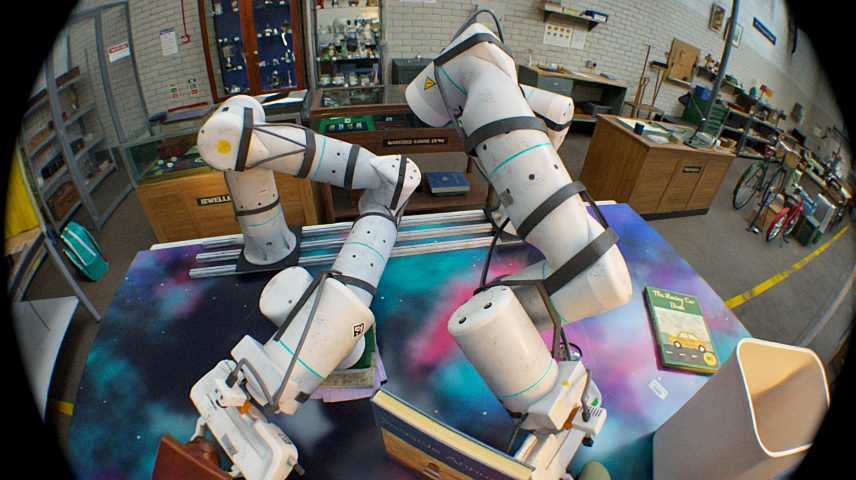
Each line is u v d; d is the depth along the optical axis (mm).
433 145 1928
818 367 289
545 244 404
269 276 822
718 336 711
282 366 378
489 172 447
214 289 767
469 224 1056
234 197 703
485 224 1026
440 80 476
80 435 367
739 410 293
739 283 2059
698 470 329
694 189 2586
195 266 825
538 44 3600
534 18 3369
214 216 1845
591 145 2797
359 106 1678
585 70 3938
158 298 716
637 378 630
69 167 1651
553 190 393
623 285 360
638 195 2438
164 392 524
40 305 1137
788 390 353
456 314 422
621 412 569
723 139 4923
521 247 979
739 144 4871
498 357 371
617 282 355
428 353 680
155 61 2584
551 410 348
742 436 265
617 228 1096
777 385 376
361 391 596
